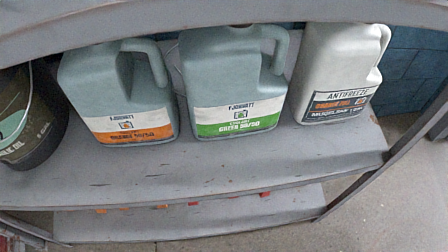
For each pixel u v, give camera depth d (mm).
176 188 545
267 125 581
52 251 1006
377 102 1231
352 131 609
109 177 555
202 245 1057
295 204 1002
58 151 584
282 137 603
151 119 508
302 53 508
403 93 1191
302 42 498
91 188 541
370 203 1126
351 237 1052
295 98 588
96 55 383
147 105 475
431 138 1283
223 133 573
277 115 563
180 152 586
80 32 181
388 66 994
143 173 561
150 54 427
